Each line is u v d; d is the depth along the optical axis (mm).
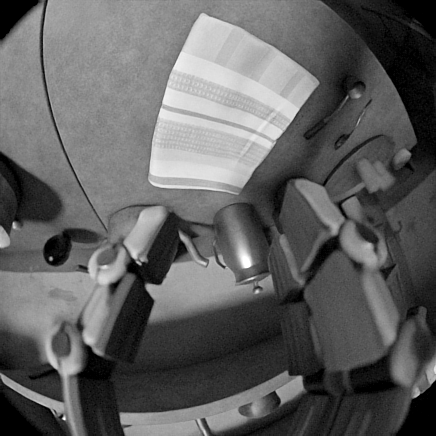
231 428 215
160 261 55
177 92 137
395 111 190
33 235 257
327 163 334
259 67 130
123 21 61
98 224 316
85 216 279
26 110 76
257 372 210
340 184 440
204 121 177
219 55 109
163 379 232
